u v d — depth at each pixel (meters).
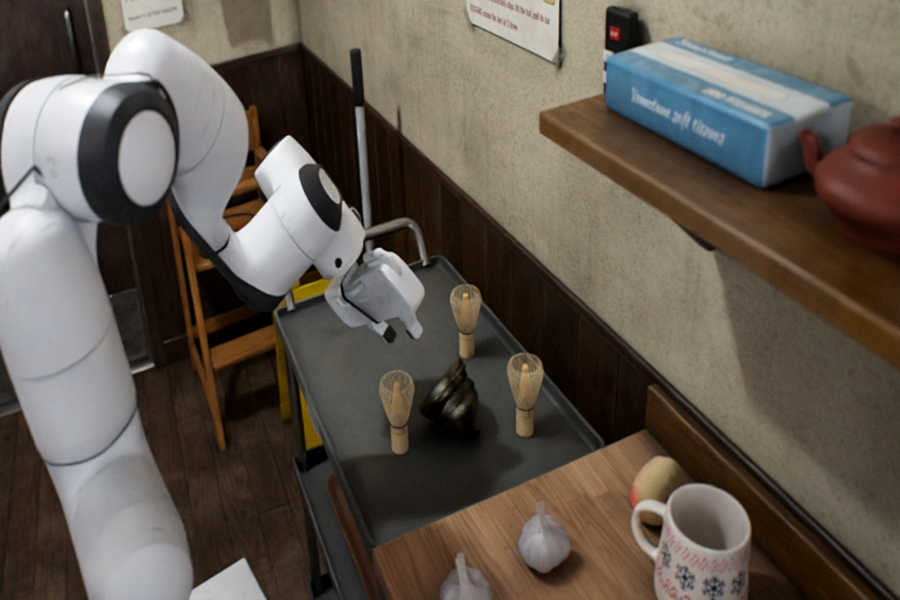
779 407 0.812
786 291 0.534
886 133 0.524
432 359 1.346
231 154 0.819
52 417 0.675
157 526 0.708
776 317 0.797
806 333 0.760
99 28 2.470
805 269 0.520
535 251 1.302
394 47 1.802
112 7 2.472
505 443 1.150
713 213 0.601
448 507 1.065
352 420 1.246
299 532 2.142
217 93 0.795
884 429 0.686
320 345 1.431
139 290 2.820
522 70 1.240
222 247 0.930
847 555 0.744
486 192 1.452
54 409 0.671
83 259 0.673
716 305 0.886
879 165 0.510
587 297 1.164
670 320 0.975
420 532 0.953
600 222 1.096
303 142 2.811
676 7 0.868
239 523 2.202
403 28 1.724
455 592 0.823
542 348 1.339
